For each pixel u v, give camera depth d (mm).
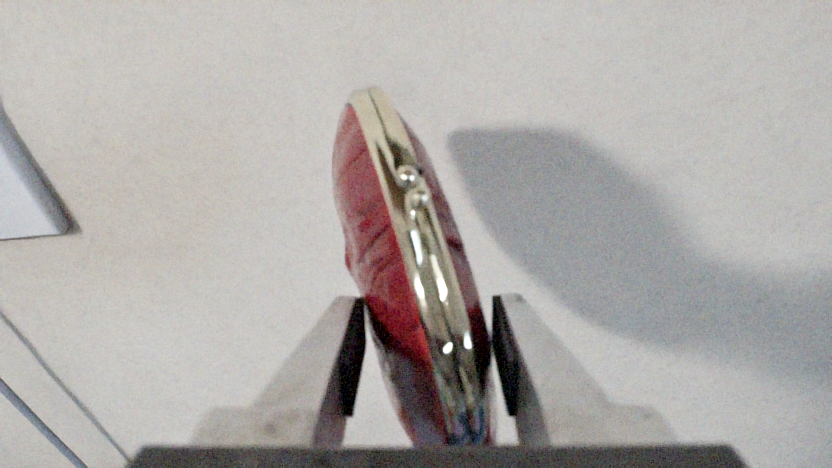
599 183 264
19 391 424
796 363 345
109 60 236
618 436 76
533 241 290
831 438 401
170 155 268
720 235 280
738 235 279
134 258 317
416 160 120
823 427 392
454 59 228
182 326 356
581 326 333
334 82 237
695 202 268
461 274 126
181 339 365
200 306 341
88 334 368
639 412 81
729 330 328
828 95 227
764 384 361
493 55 225
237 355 373
